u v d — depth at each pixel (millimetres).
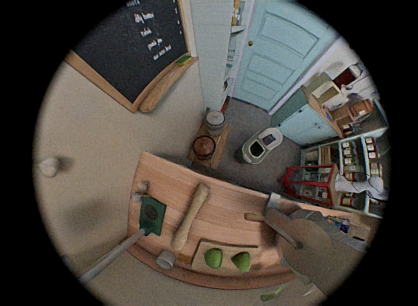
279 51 336
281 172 1131
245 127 1238
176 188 266
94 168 109
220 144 928
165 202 258
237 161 1162
